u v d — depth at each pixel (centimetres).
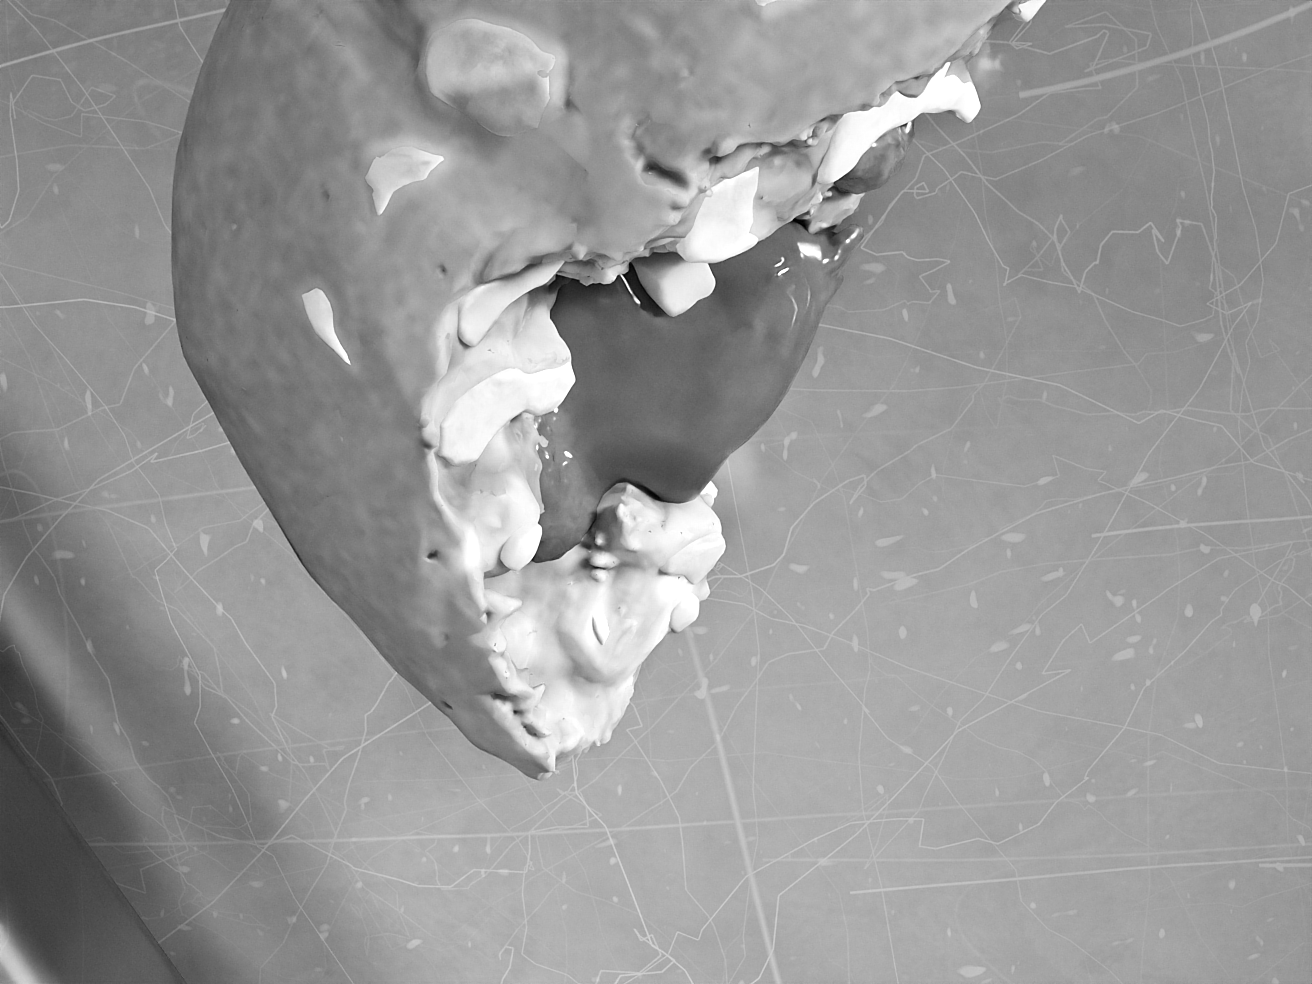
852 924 29.0
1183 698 27.7
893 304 26.9
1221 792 27.9
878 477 27.5
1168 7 25.7
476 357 25.2
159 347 28.2
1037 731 28.0
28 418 28.7
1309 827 27.9
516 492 25.6
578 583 26.9
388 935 29.9
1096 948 28.6
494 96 23.8
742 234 25.0
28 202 28.0
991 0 23.1
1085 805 28.2
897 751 28.3
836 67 23.2
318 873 29.8
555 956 29.6
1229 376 26.6
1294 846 28.0
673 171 23.6
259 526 28.7
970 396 27.1
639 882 29.2
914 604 27.8
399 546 25.7
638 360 26.3
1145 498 27.1
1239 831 28.0
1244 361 26.6
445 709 26.8
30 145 27.8
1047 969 28.8
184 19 27.2
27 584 29.3
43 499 29.0
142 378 28.4
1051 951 28.7
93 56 27.4
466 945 29.8
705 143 23.4
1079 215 26.4
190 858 30.0
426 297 24.4
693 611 27.3
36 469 28.9
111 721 29.6
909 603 27.8
